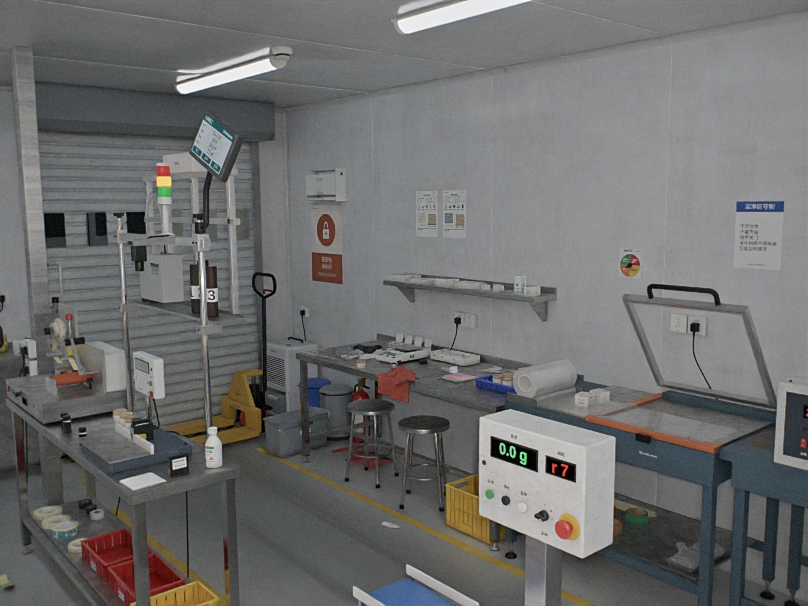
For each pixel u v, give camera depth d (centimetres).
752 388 340.6
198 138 261.7
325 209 584.6
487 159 451.3
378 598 189.5
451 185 476.6
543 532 163.4
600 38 358.0
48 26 324.0
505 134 438.6
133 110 507.1
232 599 276.6
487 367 452.8
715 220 346.7
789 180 320.3
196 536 397.5
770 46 321.2
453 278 472.2
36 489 465.2
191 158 294.3
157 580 309.4
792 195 319.9
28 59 365.5
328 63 416.2
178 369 573.4
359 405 471.8
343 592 338.9
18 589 343.9
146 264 308.2
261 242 606.0
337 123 563.0
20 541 393.2
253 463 508.6
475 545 384.2
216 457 269.3
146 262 308.0
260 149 604.9
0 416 468.3
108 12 301.2
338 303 583.1
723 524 357.2
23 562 370.0
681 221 359.6
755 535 345.7
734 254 341.1
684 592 336.2
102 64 412.2
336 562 367.3
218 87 497.8
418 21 306.4
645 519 347.7
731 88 335.6
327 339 599.2
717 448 284.6
